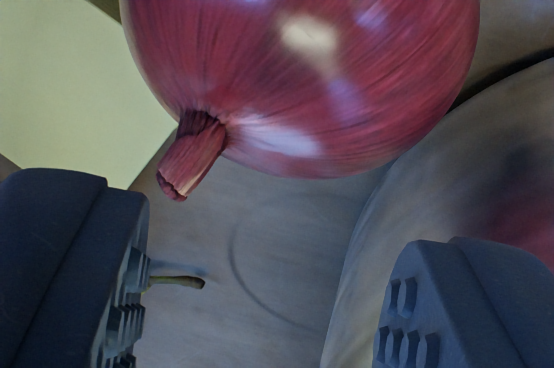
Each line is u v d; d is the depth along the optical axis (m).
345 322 0.213
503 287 0.055
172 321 0.321
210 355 0.331
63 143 0.255
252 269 0.295
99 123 0.248
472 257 0.060
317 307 0.304
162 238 0.291
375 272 0.211
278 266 0.293
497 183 0.193
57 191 0.053
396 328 0.064
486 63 0.232
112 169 0.260
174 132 0.260
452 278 0.057
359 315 0.205
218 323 0.317
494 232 0.181
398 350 0.061
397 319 0.064
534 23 0.223
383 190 0.243
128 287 0.052
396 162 0.246
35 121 0.251
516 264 0.060
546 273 0.061
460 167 0.209
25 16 0.227
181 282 0.291
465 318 0.051
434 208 0.205
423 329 0.056
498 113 0.215
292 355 0.324
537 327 0.051
